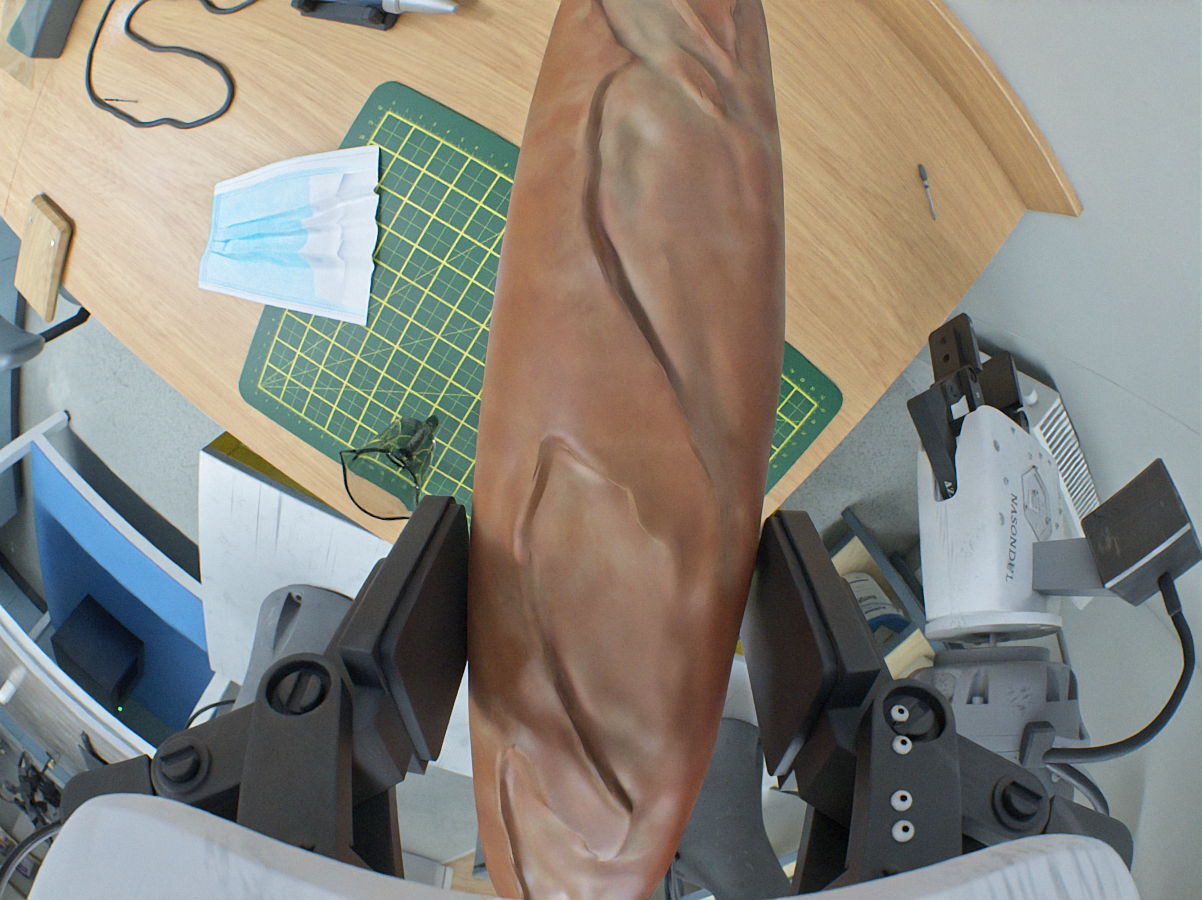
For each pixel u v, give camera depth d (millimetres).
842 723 56
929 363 805
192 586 1264
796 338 384
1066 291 379
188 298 348
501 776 81
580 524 77
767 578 86
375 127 301
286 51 264
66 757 912
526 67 291
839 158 319
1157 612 619
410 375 388
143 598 1262
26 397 1146
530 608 77
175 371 377
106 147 266
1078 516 618
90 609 1246
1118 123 153
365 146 306
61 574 1245
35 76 187
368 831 54
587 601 78
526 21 274
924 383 975
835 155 319
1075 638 828
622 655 79
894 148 312
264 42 256
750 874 486
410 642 65
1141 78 104
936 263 353
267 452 417
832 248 351
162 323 355
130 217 305
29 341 399
